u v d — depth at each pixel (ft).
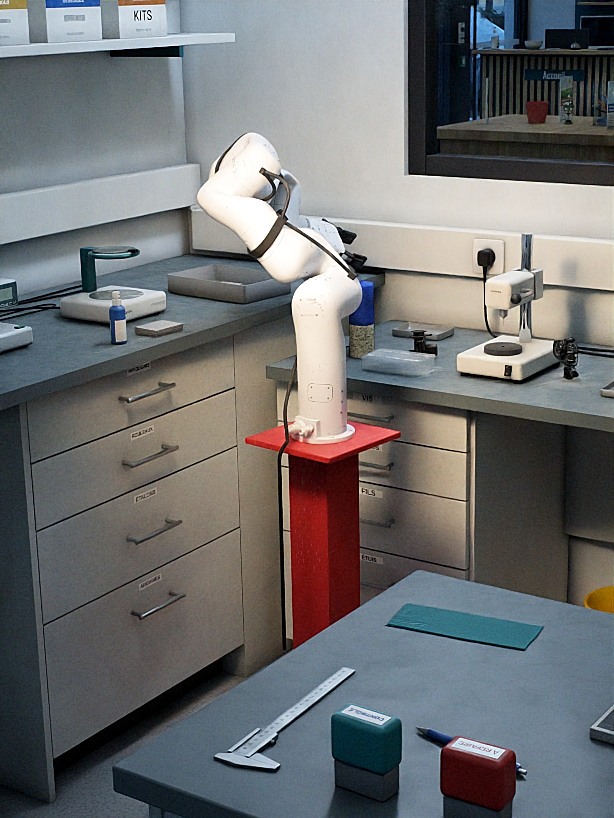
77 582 9.897
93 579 10.029
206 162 13.260
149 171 12.804
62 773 10.352
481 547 10.690
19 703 9.906
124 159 12.699
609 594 11.176
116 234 12.745
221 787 4.691
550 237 11.382
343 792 4.645
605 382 10.357
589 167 11.264
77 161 12.223
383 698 5.255
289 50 12.476
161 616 10.713
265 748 4.926
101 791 10.107
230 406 11.062
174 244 13.414
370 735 4.527
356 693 5.297
